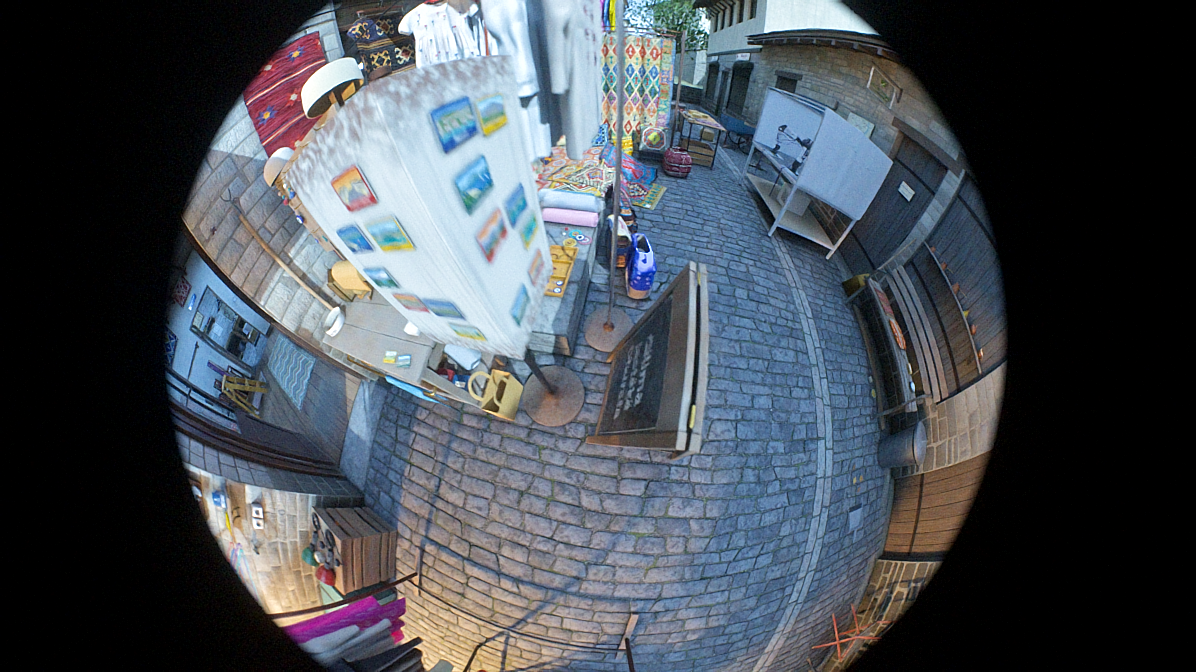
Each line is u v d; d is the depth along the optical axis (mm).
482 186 240
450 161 178
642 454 1227
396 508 1032
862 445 972
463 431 1316
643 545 972
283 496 355
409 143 121
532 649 574
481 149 216
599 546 989
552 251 1604
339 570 362
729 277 1792
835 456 1008
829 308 1614
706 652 444
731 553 866
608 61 1677
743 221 2196
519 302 427
